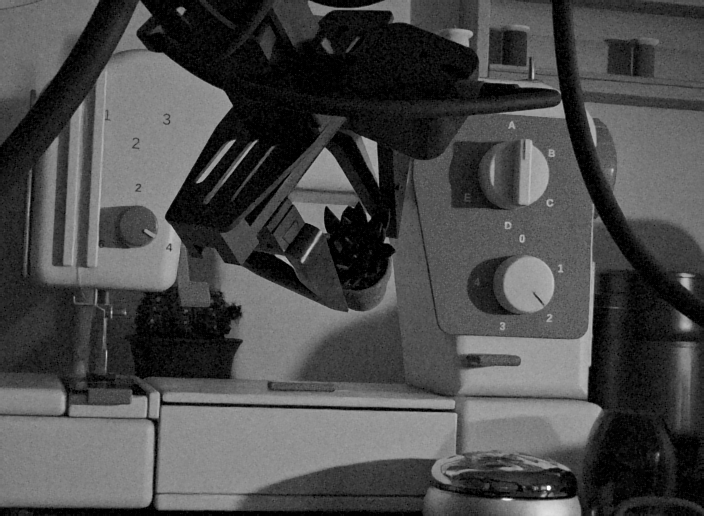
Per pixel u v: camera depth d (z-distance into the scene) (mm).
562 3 435
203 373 1002
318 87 615
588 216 909
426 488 857
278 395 840
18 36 1156
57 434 807
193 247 634
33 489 803
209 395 829
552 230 903
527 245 899
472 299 889
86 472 811
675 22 1286
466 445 865
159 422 822
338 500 845
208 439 827
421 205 884
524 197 869
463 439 865
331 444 845
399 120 568
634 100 1248
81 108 836
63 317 1158
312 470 841
